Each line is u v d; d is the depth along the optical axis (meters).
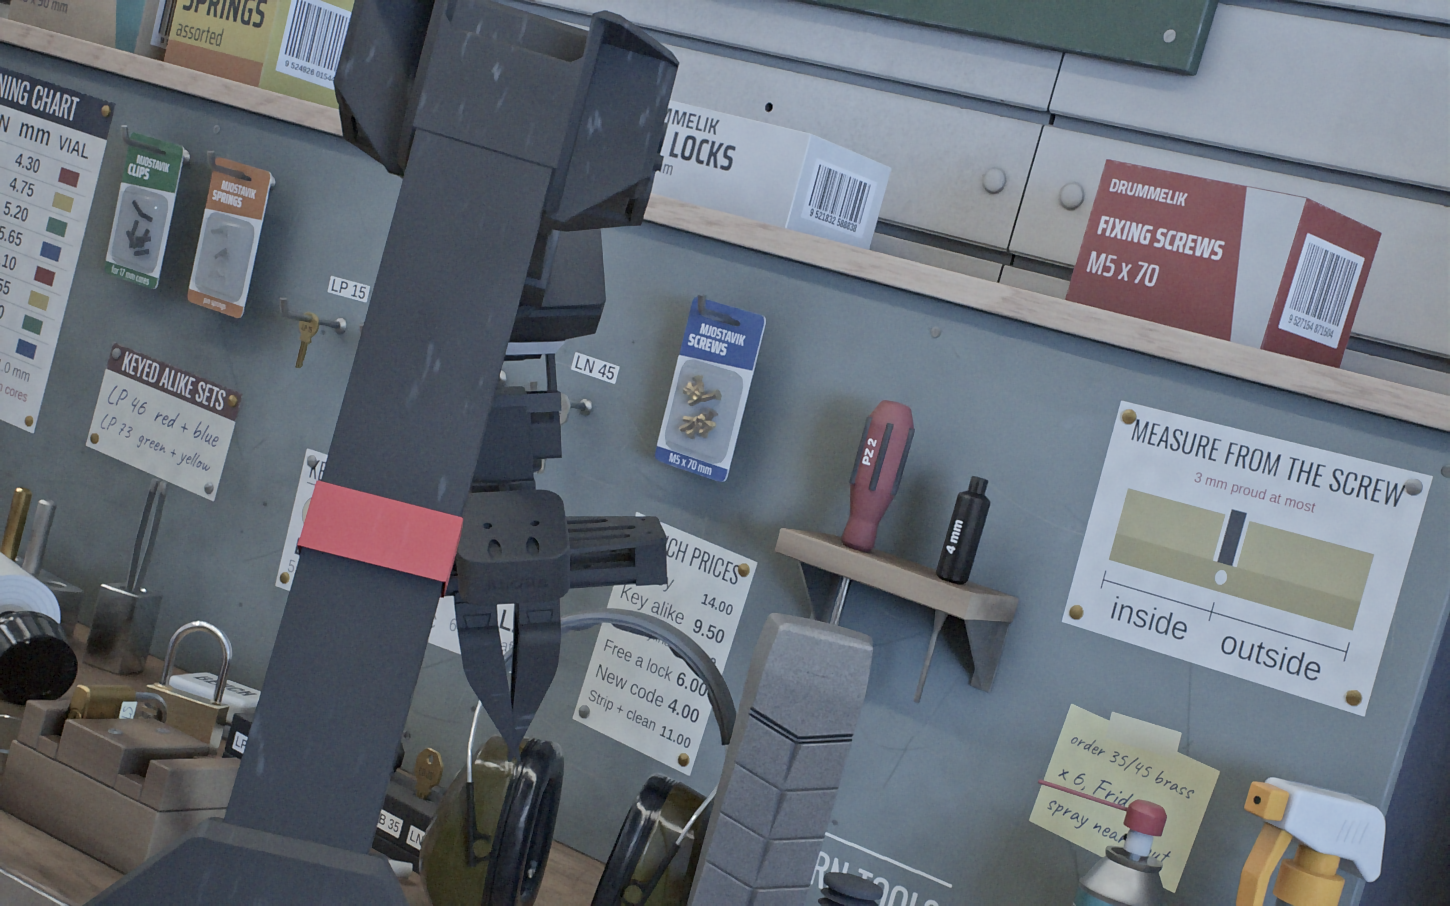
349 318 1.639
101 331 1.777
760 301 1.446
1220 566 1.266
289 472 1.662
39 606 1.571
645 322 1.495
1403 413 1.205
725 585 1.447
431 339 0.646
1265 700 1.249
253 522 1.679
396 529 0.638
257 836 0.625
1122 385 1.306
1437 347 1.405
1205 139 1.496
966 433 1.360
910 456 1.380
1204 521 1.273
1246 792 1.252
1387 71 1.433
